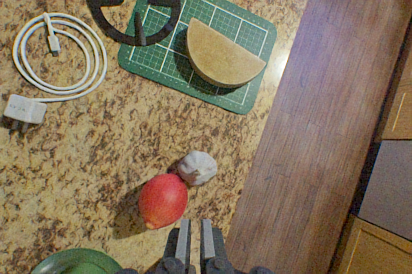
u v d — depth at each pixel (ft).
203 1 1.005
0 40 0.867
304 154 4.499
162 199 0.779
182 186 0.866
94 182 0.953
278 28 1.090
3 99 0.877
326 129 4.576
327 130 4.581
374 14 4.697
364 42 4.675
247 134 1.079
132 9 0.957
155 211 0.770
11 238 0.900
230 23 1.033
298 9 1.107
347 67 4.617
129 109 0.969
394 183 3.889
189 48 0.916
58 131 0.919
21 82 0.886
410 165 3.735
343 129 4.654
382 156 4.286
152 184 0.823
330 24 4.504
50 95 0.908
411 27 4.863
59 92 0.901
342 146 4.665
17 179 0.896
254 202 4.327
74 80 0.923
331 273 4.697
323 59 4.502
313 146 4.532
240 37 1.045
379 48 4.752
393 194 3.842
